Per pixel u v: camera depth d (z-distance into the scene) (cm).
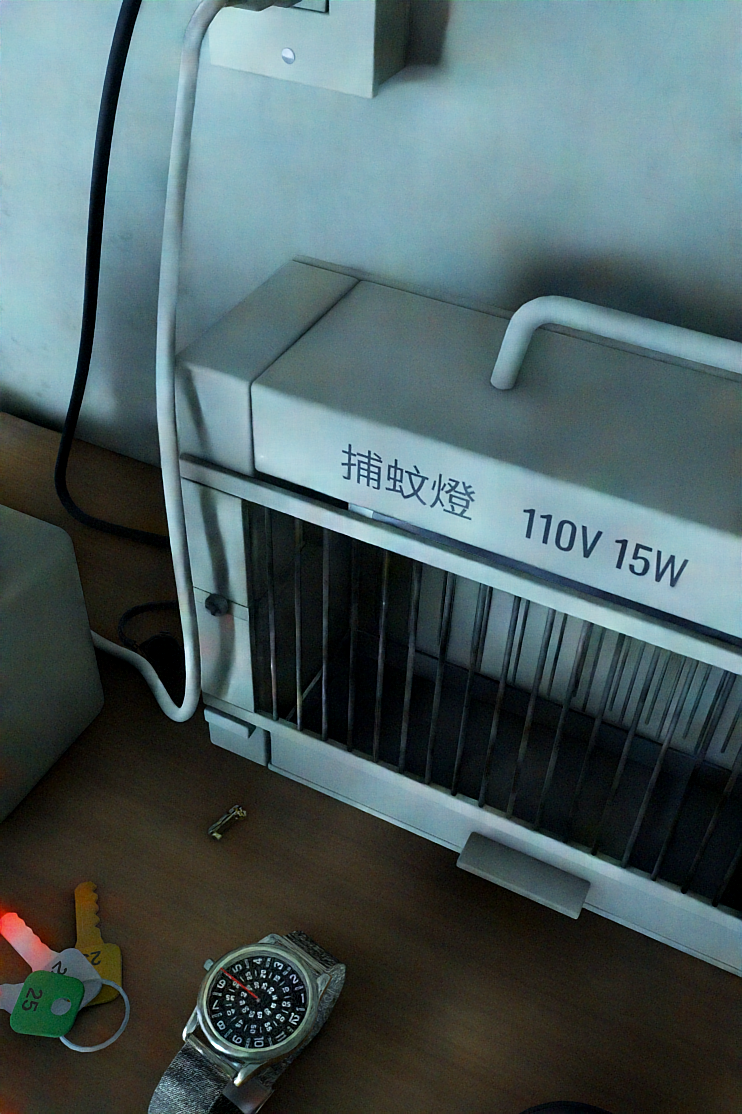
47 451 63.6
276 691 43.0
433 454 32.3
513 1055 38.7
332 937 41.8
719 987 40.9
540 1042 39.1
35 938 40.9
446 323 37.0
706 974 41.2
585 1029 39.5
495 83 42.9
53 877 43.3
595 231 44.8
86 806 45.8
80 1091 37.3
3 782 43.5
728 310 44.3
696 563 30.4
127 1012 38.9
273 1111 37.1
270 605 39.7
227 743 47.7
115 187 54.8
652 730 46.6
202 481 37.1
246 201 51.7
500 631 47.1
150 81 50.1
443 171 46.2
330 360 35.1
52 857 43.9
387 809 45.1
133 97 51.0
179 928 41.9
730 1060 38.9
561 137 43.0
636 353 36.2
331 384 34.1
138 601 54.8
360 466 33.9
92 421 66.8
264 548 39.3
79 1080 37.6
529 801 46.0
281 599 42.5
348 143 47.4
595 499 30.6
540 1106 35.0
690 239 43.2
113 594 55.1
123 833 44.9
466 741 48.2
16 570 40.5
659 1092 38.0
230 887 43.2
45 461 62.9
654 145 41.6
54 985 39.3
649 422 33.1
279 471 35.7
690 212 42.5
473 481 32.2
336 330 36.4
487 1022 39.6
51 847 44.3
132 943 41.3
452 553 33.9
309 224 50.9
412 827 45.1
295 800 46.4
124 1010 39.4
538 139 43.5
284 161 49.4
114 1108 36.9
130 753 47.9
